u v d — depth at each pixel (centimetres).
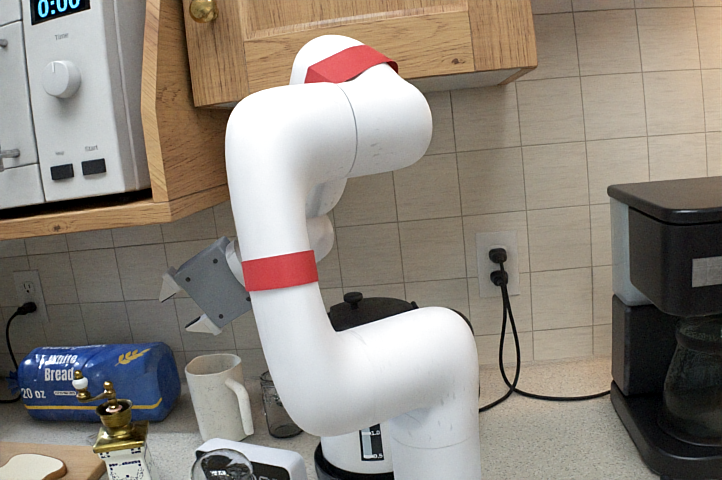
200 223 104.5
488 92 93.7
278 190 40.6
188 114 67.4
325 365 40.9
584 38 89.9
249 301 71.9
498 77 74.1
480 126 94.9
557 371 96.5
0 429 92.6
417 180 98.0
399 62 63.6
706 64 87.6
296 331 40.6
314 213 61.9
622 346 75.5
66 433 90.8
